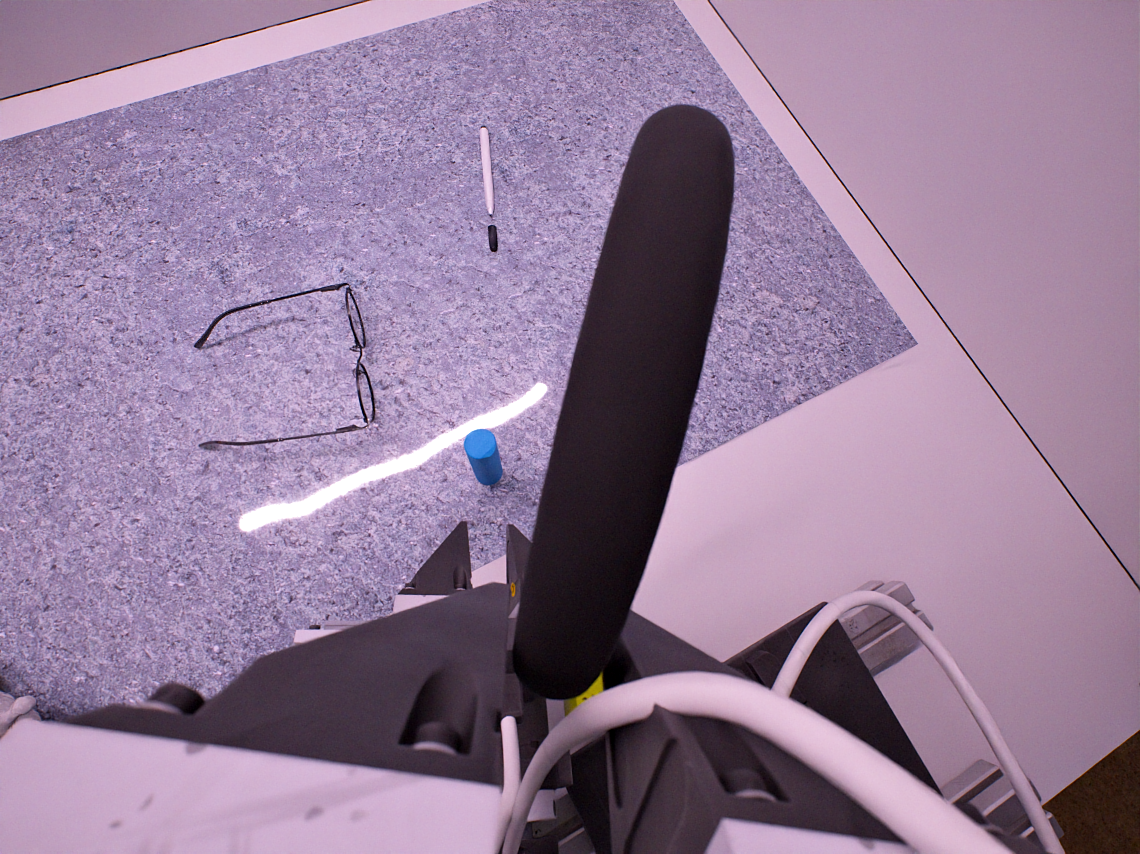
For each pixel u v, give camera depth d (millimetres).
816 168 535
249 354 432
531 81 534
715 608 408
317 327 443
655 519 64
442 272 467
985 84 387
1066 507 455
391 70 524
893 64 439
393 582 393
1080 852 1111
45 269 438
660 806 64
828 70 494
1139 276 355
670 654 90
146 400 415
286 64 515
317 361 435
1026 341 438
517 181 500
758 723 61
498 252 477
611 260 64
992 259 434
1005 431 470
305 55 520
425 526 406
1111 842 1121
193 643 371
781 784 58
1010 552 440
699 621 404
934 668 409
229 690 55
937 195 452
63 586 375
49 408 408
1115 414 402
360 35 534
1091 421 419
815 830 51
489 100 523
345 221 473
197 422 414
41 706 354
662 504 64
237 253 456
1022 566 437
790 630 363
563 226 490
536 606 71
